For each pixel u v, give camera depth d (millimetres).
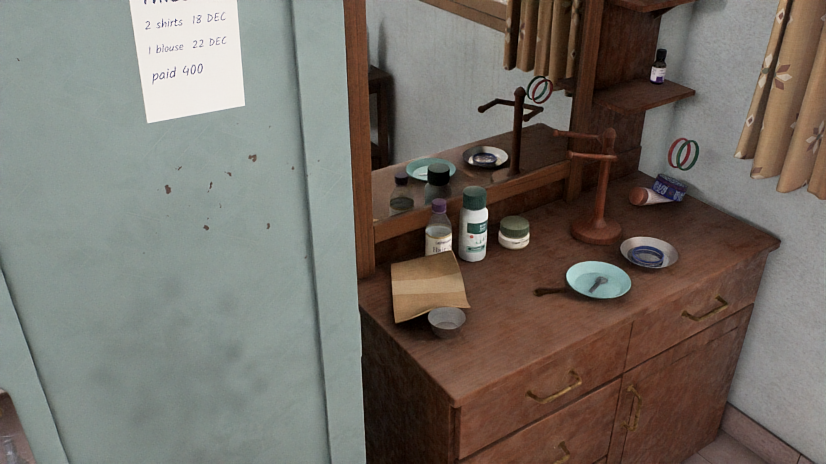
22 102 624
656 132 2035
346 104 797
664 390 1728
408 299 1518
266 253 830
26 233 673
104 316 753
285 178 801
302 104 768
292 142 786
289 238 838
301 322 903
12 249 672
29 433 757
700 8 1874
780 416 2030
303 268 868
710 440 2025
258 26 710
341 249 881
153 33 658
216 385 872
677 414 1826
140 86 673
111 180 696
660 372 1677
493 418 1387
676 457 1945
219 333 842
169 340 809
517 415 1428
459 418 1334
